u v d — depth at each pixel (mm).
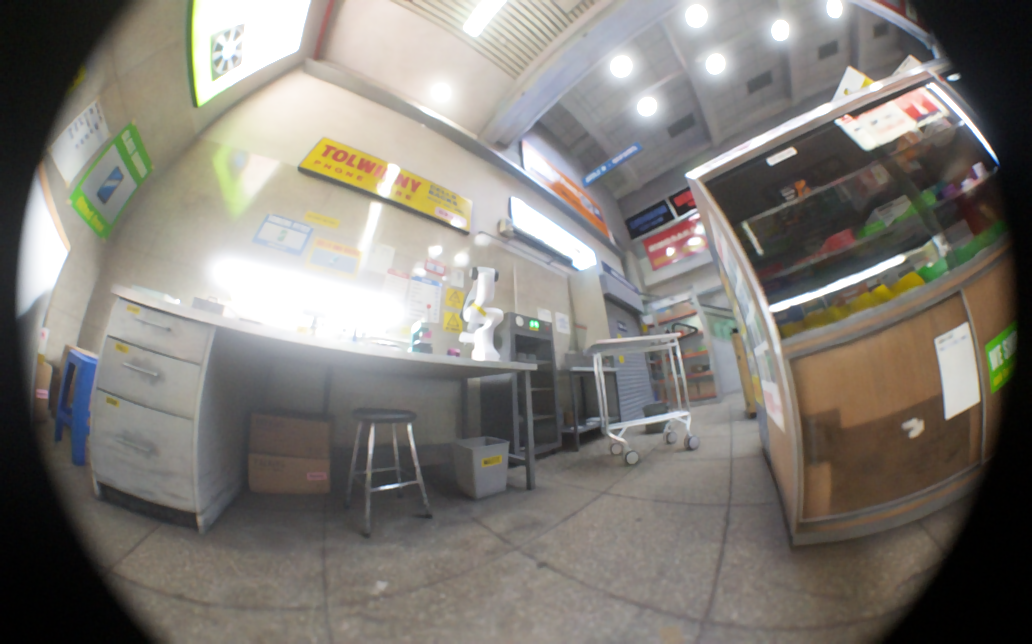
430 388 1660
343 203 1613
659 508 654
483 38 1934
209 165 761
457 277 2243
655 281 7163
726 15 1986
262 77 963
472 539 591
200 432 289
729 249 616
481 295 1465
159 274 493
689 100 4882
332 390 1186
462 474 1042
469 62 2208
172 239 571
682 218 6863
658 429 1937
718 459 931
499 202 3147
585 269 3474
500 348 1891
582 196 5735
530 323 2040
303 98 1412
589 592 316
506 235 2954
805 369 328
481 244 2622
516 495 986
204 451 287
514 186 3597
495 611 274
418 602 275
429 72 2262
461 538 593
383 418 752
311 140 1462
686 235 6723
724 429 1436
